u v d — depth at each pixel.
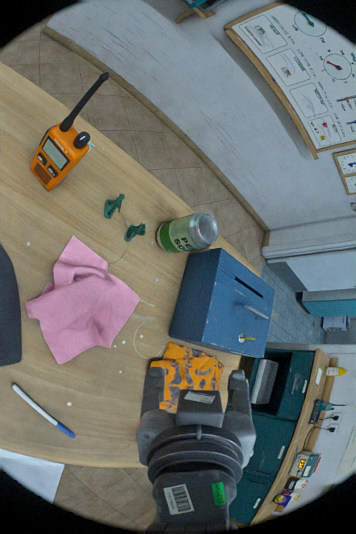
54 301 0.333
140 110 1.705
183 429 0.137
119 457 0.375
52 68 1.164
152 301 0.489
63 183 0.381
